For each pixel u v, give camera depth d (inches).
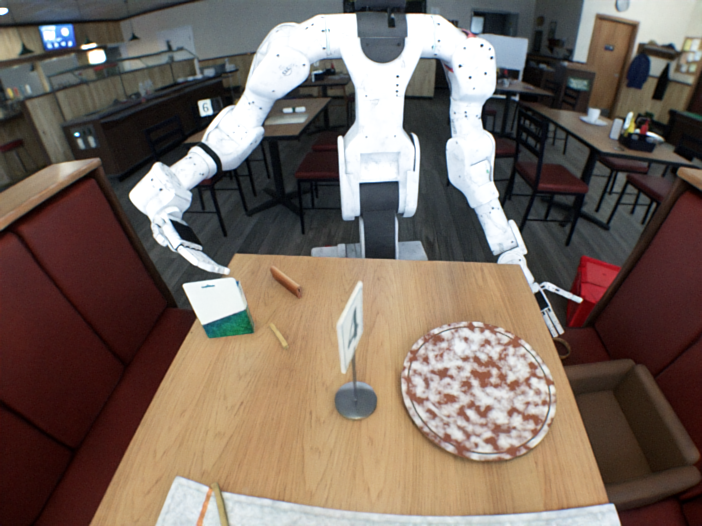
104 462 24.29
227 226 93.88
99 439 26.10
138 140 138.08
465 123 31.31
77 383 25.87
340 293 27.07
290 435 17.35
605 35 189.84
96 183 30.07
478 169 34.15
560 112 91.57
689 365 20.89
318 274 29.13
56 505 20.38
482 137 32.64
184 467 15.40
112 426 27.43
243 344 22.89
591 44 193.27
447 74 30.69
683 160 58.68
